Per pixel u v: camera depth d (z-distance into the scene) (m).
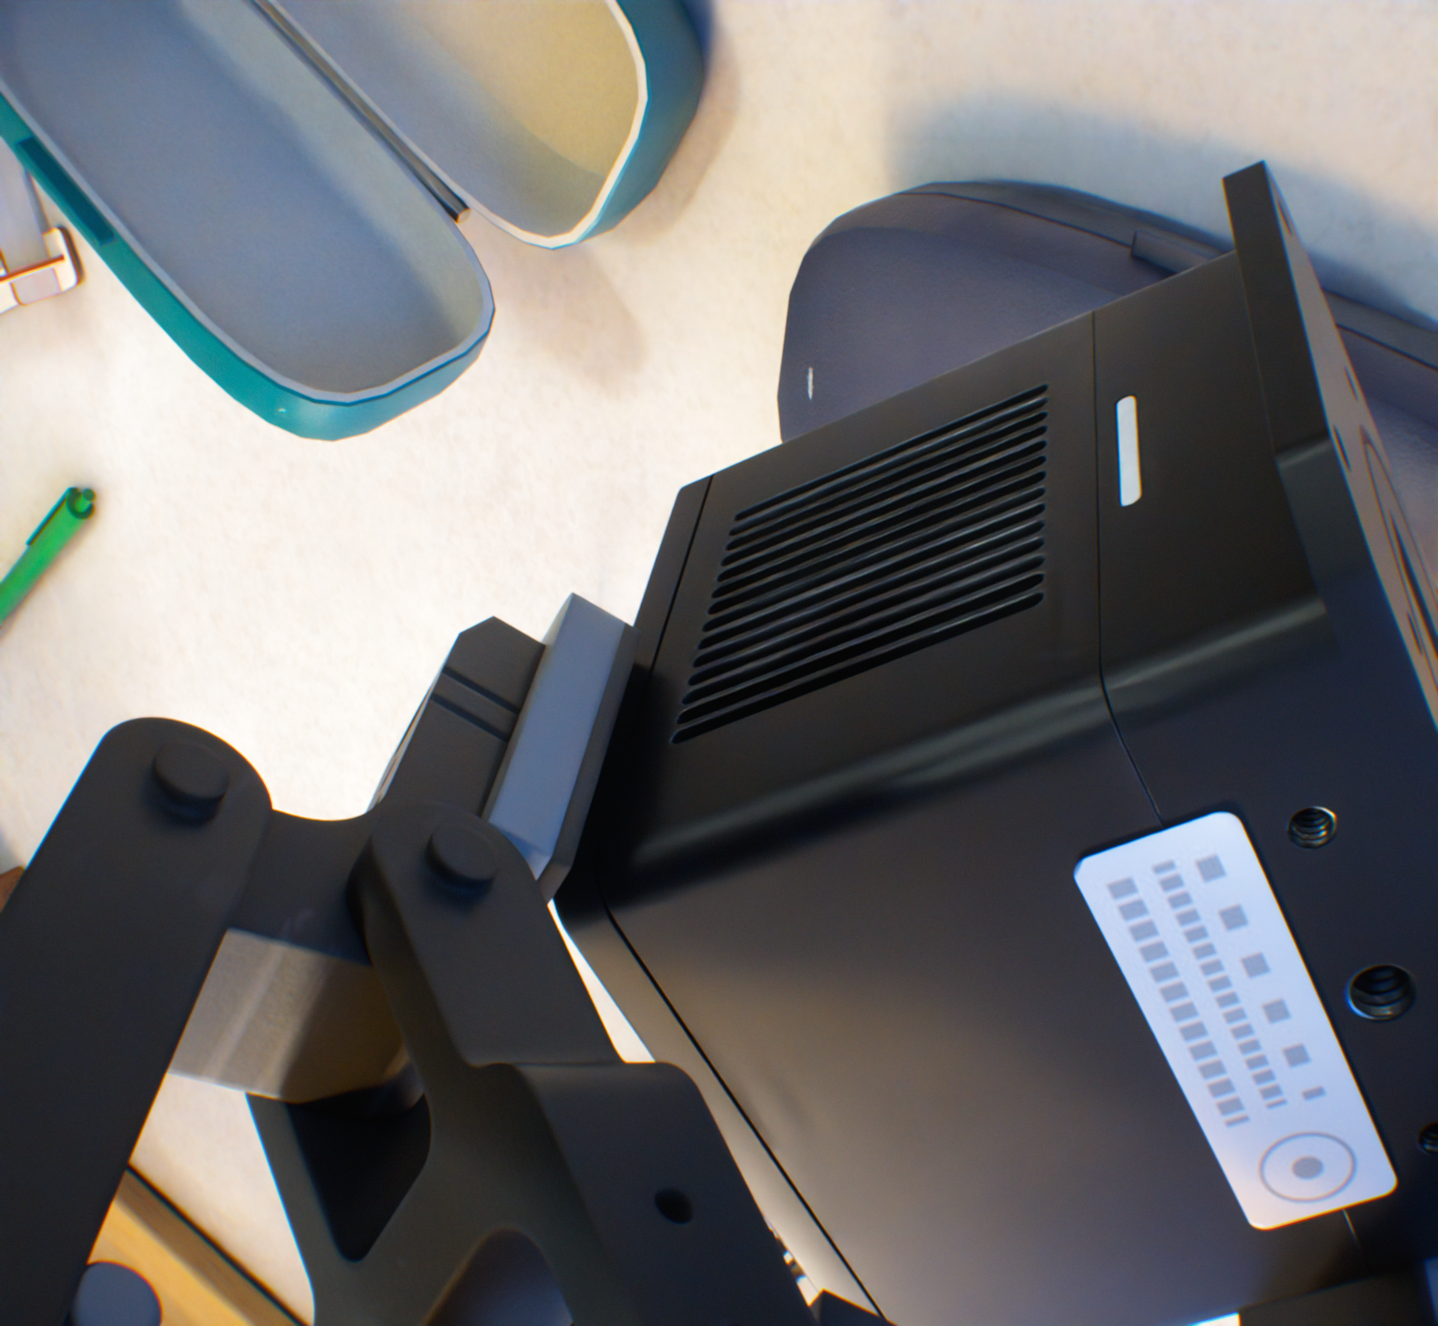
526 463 0.510
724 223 0.444
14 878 0.759
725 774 0.152
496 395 0.508
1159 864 0.141
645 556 0.496
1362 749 0.133
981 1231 0.163
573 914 0.152
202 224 0.448
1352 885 0.139
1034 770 0.138
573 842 0.144
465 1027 0.122
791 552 0.178
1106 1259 0.163
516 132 0.465
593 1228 0.108
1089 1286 0.165
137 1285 0.096
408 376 0.424
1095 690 0.136
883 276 0.367
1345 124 0.349
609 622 0.169
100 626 0.666
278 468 0.574
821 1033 0.154
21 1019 0.104
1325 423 0.130
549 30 0.450
